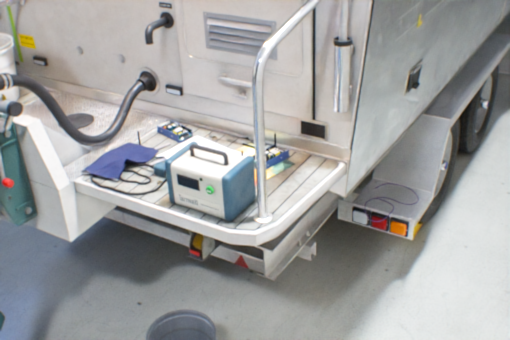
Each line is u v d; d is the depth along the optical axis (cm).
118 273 334.1
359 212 305.1
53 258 348.0
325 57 212.1
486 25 355.4
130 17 250.7
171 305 311.0
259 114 179.5
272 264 273.3
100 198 221.9
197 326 271.1
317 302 307.5
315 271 327.4
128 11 249.8
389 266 327.8
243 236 193.9
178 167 199.3
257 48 222.7
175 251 347.8
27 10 281.6
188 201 203.8
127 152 237.8
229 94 239.3
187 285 323.1
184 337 275.0
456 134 358.8
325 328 292.4
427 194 310.9
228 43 228.5
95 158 238.2
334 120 221.7
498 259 328.1
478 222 356.4
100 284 327.3
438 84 300.6
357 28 201.1
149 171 227.8
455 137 359.7
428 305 301.9
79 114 270.9
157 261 341.1
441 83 305.4
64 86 292.1
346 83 205.6
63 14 270.4
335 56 202.3
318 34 209.6
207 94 245.2
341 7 194.5
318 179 217.2
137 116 267.9
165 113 264.9
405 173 318.6
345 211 312.5
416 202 304.8
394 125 258.7
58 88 295.1
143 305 312.0
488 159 414.9
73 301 317.1
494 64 371.3
